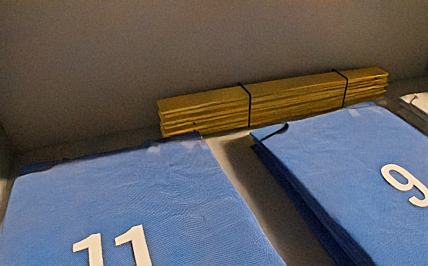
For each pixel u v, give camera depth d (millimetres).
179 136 343
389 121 364
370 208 234
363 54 504
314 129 367
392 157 300
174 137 342
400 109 450
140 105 419
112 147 398
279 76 470
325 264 238
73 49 344
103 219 227
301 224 281
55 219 221
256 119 434
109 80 384
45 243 195
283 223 284
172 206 239
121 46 365
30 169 289
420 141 316
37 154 384
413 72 588
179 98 403
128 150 326
